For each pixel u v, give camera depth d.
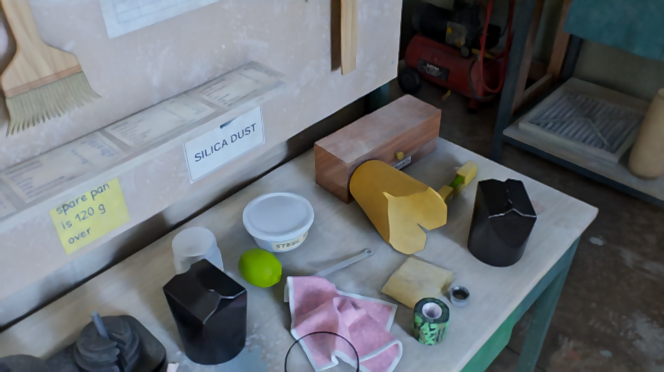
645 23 1.760
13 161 0.708
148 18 0.757
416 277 0.925
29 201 0.658
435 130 1.176
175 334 0.856
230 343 0.798
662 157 2.052
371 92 1.283
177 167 0.903
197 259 0.862
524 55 2.358
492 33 2.574
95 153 0.728
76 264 0.930
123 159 0.719
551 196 1.094
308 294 0.879
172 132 0.764
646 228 2.193
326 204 1.081
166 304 0.900
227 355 0.809
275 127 1.032
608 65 2.625
